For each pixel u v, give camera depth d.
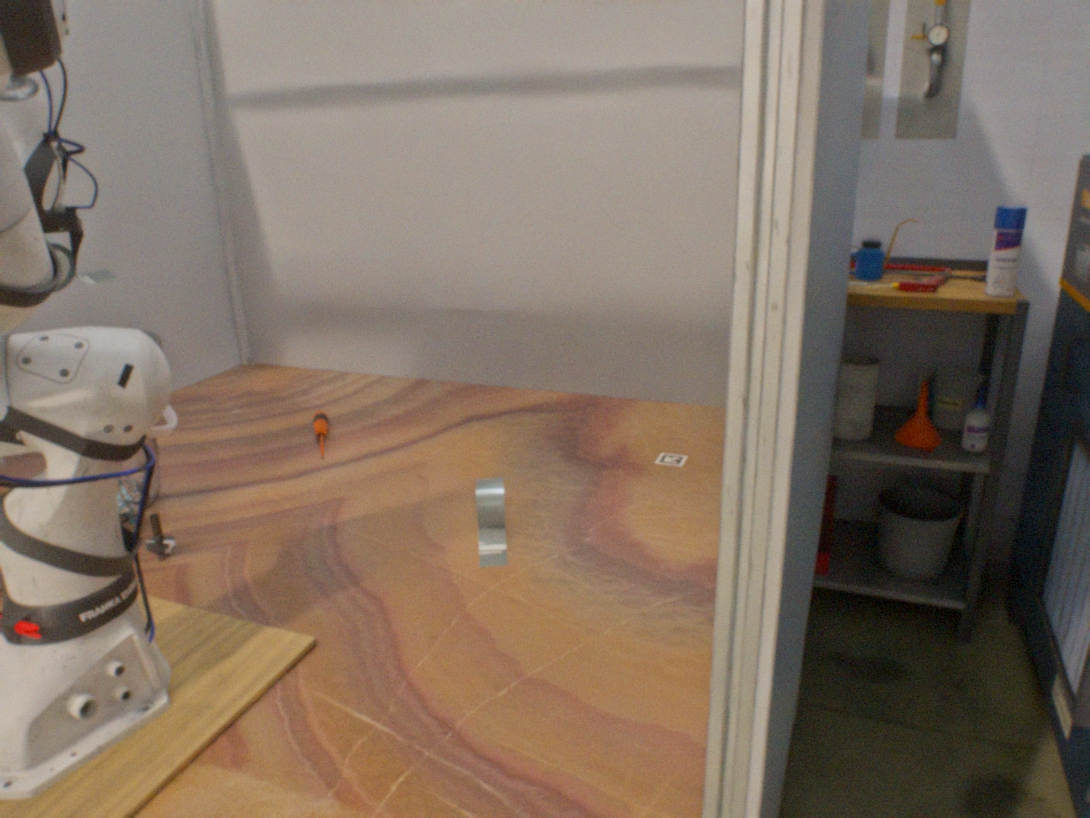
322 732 0.795
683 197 1.563
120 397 0.724
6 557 0.737
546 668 0.883
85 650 0.762
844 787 1.635
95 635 0.772
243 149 1.895
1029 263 2.090
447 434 1.567
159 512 1.273
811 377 0.404
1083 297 1.698
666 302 1.642
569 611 0.986
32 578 0.739
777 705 0.425
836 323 0.845
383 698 0.842
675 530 1.174
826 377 0.672
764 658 0.341
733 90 1.468
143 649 0.806
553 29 1.549
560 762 0.750
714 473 1.359
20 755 0.714
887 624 2.166
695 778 0.726
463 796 0.714
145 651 0.808
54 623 0.747
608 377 1.742
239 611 1.002
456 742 0.778
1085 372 1.648
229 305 2.025
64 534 0.737
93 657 0.766
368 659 0.905
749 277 0.293
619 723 0.797
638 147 1.563
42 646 0.747
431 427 1.605
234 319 2.044
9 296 0.616
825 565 2.171
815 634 2.136
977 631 2.119
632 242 1.628
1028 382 2.182
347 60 1.726
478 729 0.795
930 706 1.853
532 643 0.927
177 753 0.757
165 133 1.780
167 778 0.730
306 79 1.776
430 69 1.665
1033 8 1.909
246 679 0.861
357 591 1.041
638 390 1.726
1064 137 1.972
